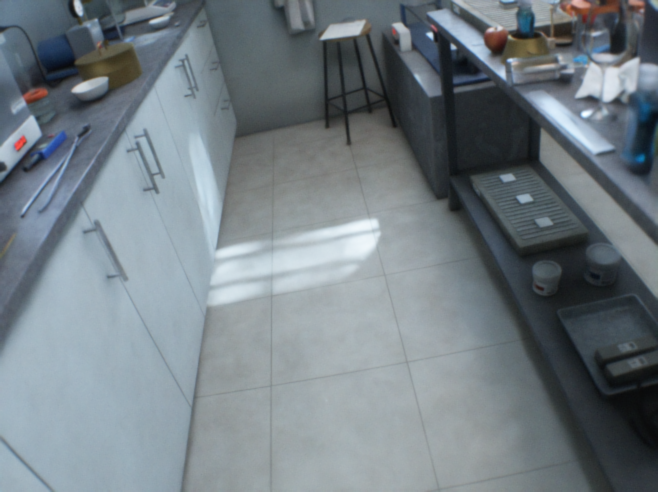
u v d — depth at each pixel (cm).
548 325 143.6
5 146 117.6
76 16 183.8
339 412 156.1
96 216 116.4
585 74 112.1
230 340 190.2
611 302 141.3
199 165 218.3
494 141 221.3
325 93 309.4
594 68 110.2
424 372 161.8
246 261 227.7
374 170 270.3
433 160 226.7
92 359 102.4
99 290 111.4
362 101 331.5
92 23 187.2
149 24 251.3
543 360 155.7
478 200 199.4
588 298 148.3
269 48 308.2
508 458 132.8
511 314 173.6
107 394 105.3
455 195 223.4
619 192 78.1
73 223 105.3
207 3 290.3
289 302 200.8
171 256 162.8
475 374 157.2
